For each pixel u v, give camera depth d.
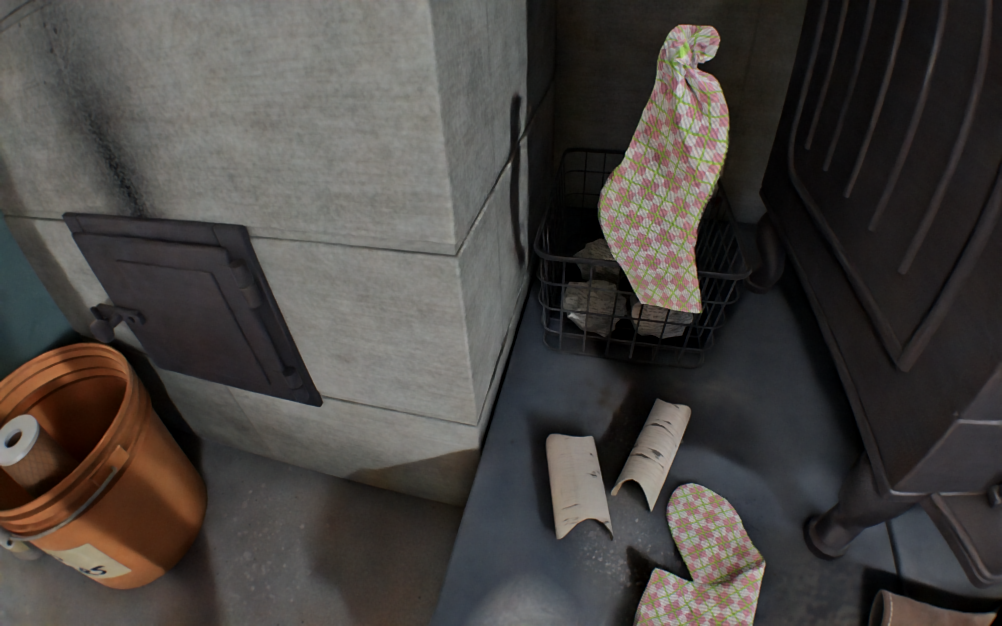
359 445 0.520
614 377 0.513
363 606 0.472
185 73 0.264
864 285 0.307
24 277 0.528
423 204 0.287
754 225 0.762
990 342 0.176
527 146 0.520
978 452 0.202
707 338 0.515
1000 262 0.173
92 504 0.377
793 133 0.463
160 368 0.538
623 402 0.484
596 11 0.628
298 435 0.546
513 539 0.375
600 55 0.665
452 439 0.459
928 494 0.234
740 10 0.577
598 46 0.658
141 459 0.441
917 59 0.244
